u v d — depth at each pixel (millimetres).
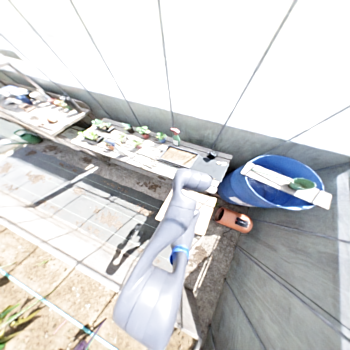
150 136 1124
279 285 759
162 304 151
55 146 1940
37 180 1639
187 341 740
